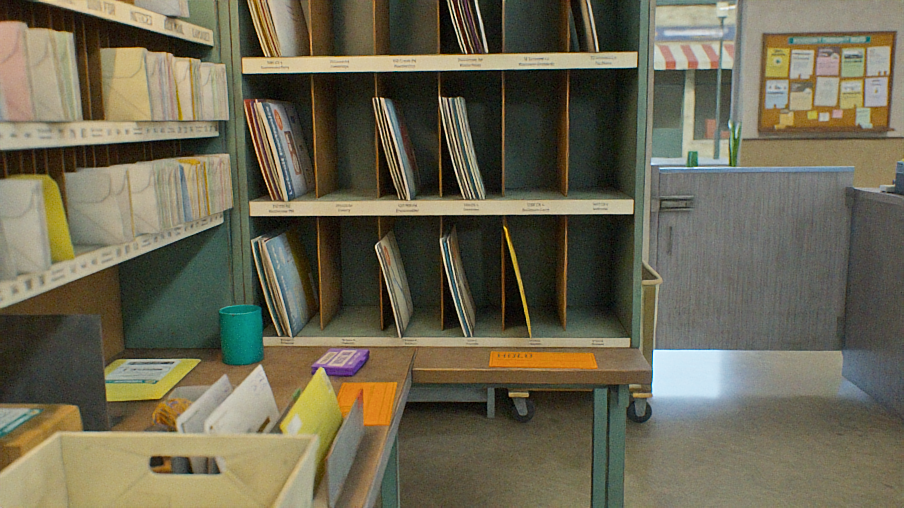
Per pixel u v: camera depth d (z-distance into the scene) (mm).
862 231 3700
